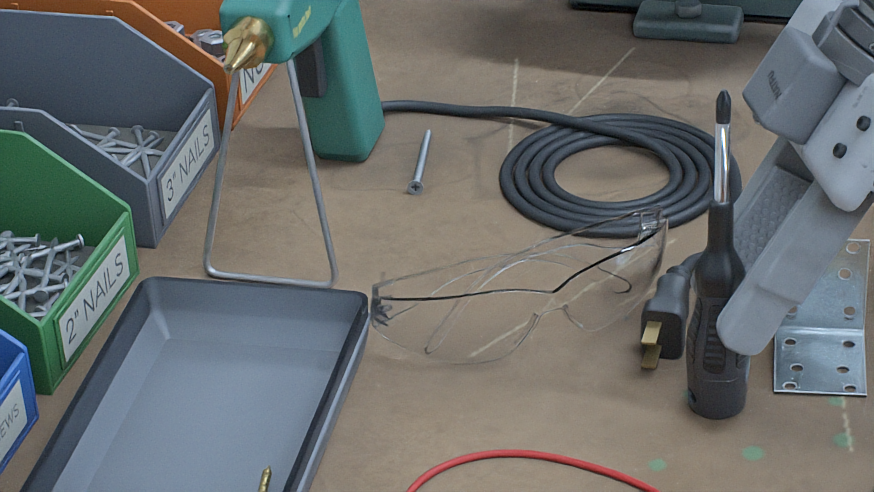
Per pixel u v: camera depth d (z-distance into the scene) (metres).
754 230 0.934
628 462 0.931
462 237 1.089
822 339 0.996
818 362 0.982
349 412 0.971
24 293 1.026
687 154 1.140
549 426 0.955
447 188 1.129
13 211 1.075
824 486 0.911
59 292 1.034
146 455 0.946
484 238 1.087
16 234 1.082
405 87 1.224
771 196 0.928
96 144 1.166
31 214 1.073
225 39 0.991
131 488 0.927
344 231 1.099
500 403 0.971
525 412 0.965
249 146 1.177
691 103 1.192
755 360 0.989
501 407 0.969
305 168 1.154
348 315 1.003
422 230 1.096
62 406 0.986
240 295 1.010
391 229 1.098
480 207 1.112
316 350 1.006
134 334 1.001
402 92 1.219
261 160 1.163
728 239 0.910
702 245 1.071
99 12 1.173
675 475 0.922
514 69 1.235
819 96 0.873
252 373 0.993
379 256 1.078
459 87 1.220
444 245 1.083
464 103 1.205
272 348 1.009
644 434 0.947
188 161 1.125
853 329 1.000
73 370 1.009
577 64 1.236
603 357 0.996
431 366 0.997
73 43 1.163
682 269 1.020
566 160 1.147
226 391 0.982
